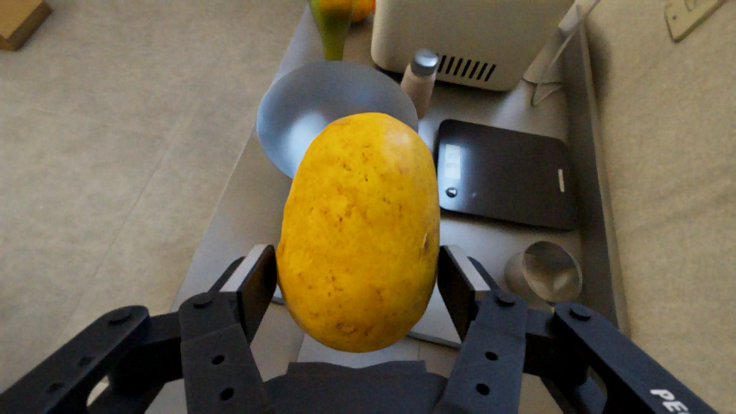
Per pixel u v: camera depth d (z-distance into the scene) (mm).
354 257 102
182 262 1199
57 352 67
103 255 1181
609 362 67
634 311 370
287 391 60
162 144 1396
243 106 1525
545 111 553
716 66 337
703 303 300
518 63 488
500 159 478
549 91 575
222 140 1436
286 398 58
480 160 474
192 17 1736
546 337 82
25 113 1391
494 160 476
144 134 1408
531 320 88
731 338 273
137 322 77
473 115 533
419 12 436
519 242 444
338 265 103
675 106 375
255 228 414
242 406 50
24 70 1483
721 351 278
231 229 410
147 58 1587
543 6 405
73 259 1164
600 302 393
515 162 479
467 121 526
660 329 335
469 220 450
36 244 1173
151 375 79
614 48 506
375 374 65
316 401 58
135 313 80
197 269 385
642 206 390
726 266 288
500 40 456
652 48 429
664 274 344
